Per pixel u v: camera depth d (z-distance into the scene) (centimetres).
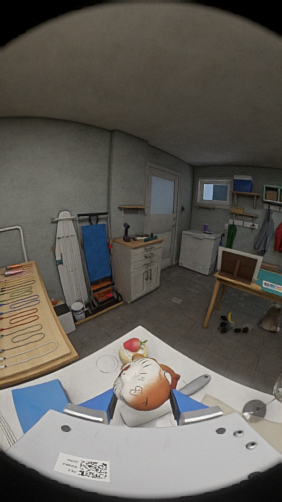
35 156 103.7
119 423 15.4
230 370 96.2
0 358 25.1
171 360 33.2
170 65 46.1
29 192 112.0
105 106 98.5
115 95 82.6
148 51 33.3
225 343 130.3
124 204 197.3
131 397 7.6
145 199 232.1
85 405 6.6
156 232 273.8
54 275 153.0
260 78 32.9
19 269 95.3
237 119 98.5
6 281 74.7
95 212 176.5
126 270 187.4
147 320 172.0
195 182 328.0
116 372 28.7
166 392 8.3
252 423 10.6
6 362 25.6
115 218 192.4
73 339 129.5
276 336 121.3
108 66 45.2
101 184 171.7
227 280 126.8
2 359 25.4
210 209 318.1
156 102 95.5
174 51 31.9
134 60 41.8
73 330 140.9
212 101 81.3
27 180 106.5
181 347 131.4
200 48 25.3
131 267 180.1
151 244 197.8
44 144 105.5
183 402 7.9
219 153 208.8
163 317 178.1
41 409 11.1
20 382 25.6
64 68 35.8
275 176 199.6
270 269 215.0
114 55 35.0
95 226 166.6
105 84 65.6
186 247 317.7
